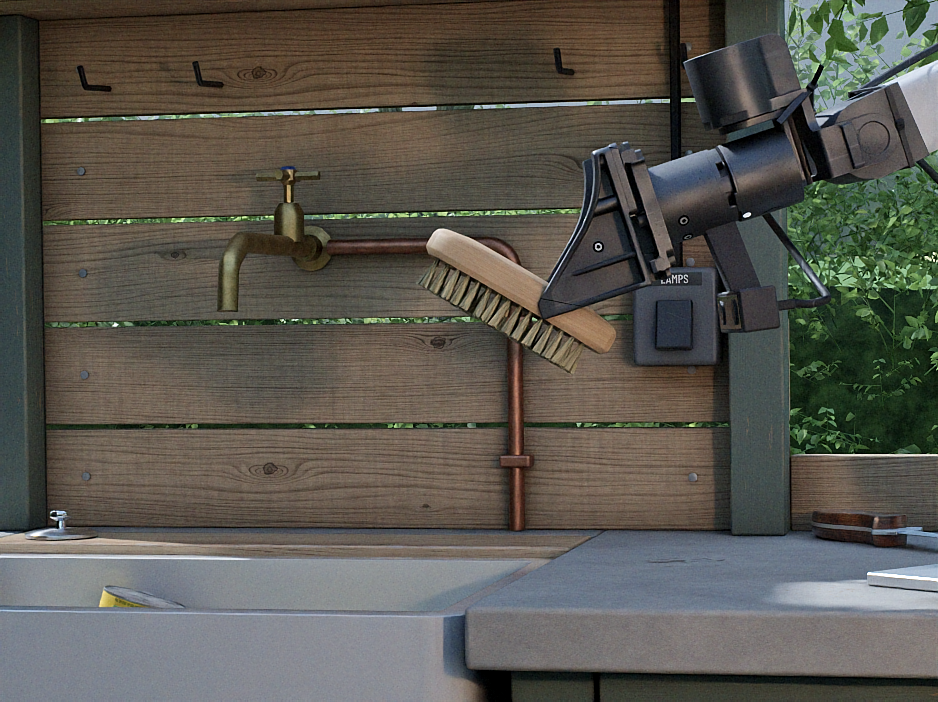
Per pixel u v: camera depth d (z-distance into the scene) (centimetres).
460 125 229.8
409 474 231.7
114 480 238.2
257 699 175.4
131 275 237.3
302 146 233.3
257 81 234.0
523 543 215.5
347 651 173.8
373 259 232.0
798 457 223.6
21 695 179.4
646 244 172.3
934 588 173.8
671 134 223.5
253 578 215.2
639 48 225.8
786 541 214.1
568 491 228.3
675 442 226.0
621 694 170.5
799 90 170.7
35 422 236.6
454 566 211.2
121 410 237.8
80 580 218.7
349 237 232.4
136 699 177.4
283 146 233.7
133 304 237.4
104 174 237.7
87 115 237.9
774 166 170.0
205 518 236.2
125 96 237.0
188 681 176.5
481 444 230.1
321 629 174.2
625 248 168.8
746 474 219.5
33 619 179.0
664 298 222.2
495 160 229.2
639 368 226.6
